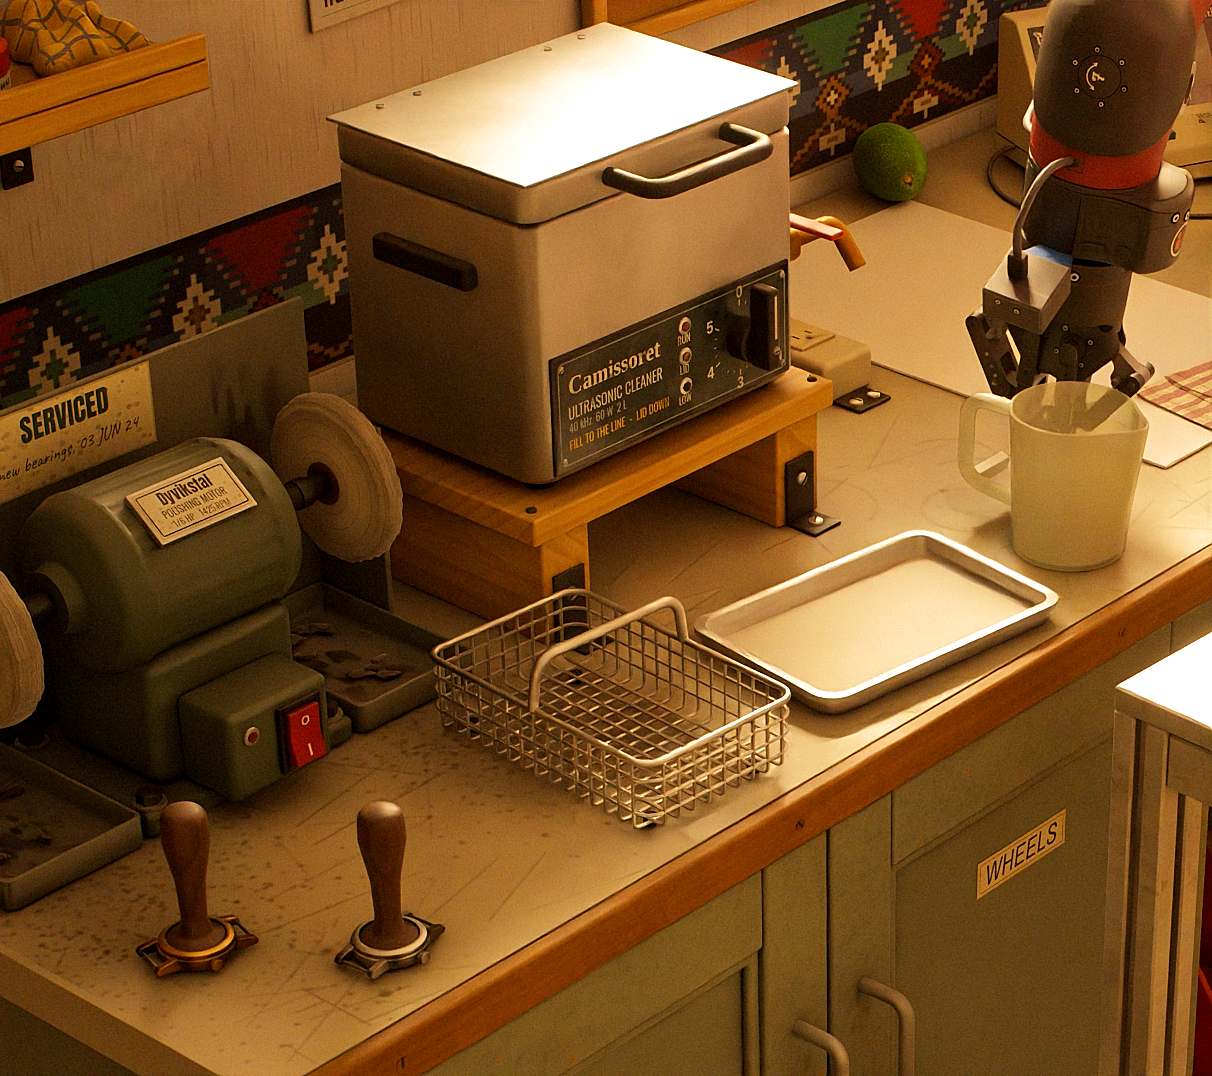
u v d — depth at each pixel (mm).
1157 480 2385
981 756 2162
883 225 2748
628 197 2090
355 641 2144
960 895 2216
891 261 2687
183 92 2085
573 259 2069
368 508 2034
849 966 2122
